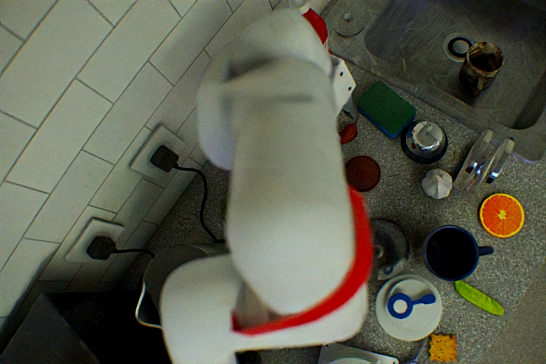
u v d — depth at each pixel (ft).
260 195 0.652
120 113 1.585
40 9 1.042
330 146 0.774
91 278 2.097
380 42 2.609
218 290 0.878
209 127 0.963
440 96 2.105
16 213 1.406
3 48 1.019
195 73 1.835
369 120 2.178
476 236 1.882
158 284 1.509
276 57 1.090
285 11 1.102
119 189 1.872
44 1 1.038
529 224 1.818
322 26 1.919
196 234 2.314
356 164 2.121
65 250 1.779
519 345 4.077
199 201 2.363
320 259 0.632
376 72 2.243
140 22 1.385
